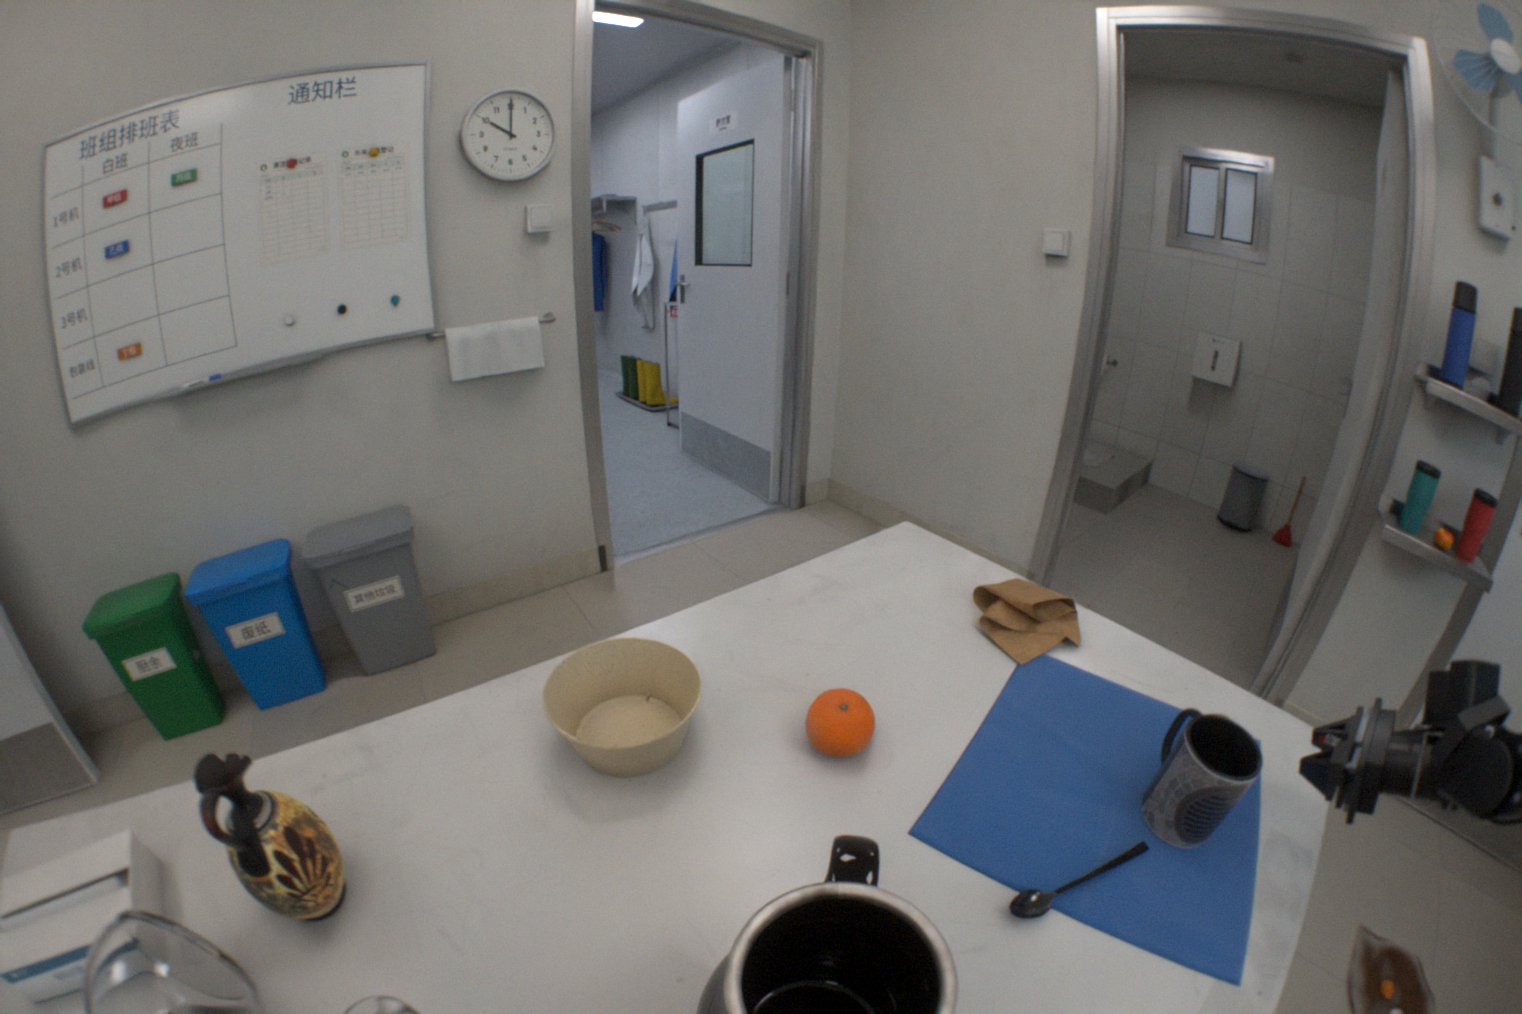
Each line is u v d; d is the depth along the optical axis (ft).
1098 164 4.406
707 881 1.223
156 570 3.547
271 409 3.999
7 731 1.820
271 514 4.283
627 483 9.735
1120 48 3.738
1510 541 1.848
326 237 3.755
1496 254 1.462
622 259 15.828
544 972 0.958
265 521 4.258
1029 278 5.516
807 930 0.960
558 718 1.535
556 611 6.235
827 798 1.468
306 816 0.945
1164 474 10.293
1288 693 3.987
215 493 3.834
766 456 8.808
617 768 1.464
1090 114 4.258
